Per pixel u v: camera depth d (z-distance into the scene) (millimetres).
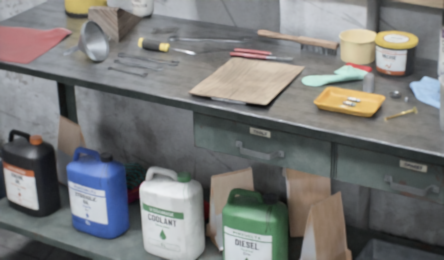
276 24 3089
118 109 3607
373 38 2725
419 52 2857
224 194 2907
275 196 2686
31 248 3397
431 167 2211
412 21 2829
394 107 2396
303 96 2479
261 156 2420
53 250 3382
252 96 2450
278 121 2347
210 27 3024
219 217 2925
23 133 3126
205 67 2695
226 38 2896
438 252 2894
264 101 2415
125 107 3583
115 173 2956
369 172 2309
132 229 3085
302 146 2384
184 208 2805
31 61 2787
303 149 2386
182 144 3505
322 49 2776
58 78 2741
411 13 2820
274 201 2675
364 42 2649
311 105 2423
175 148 3531
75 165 2998
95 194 2966
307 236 2758
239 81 2558
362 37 2754
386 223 3164
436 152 2152
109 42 2920
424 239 3108
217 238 2941
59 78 2739
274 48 2825
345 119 2337
